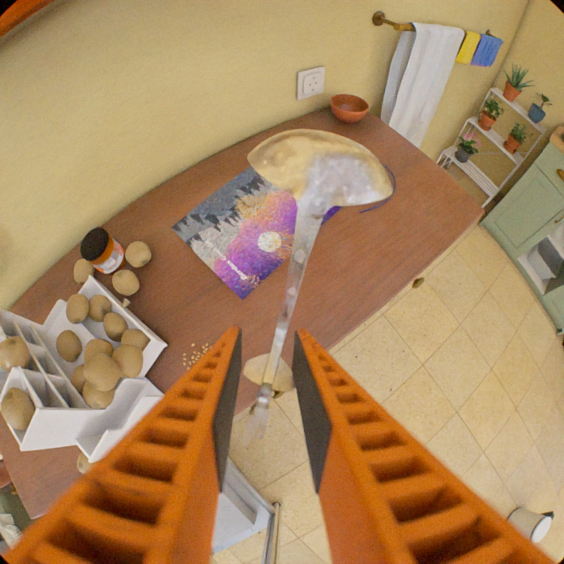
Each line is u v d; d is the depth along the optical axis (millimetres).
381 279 452
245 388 393
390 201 513
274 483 1029
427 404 1137
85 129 334
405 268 459
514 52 744
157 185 552
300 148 116
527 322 1256
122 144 412
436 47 480
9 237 352
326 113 624
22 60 156
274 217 499
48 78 213
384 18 418
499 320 1272
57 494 298
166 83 366
